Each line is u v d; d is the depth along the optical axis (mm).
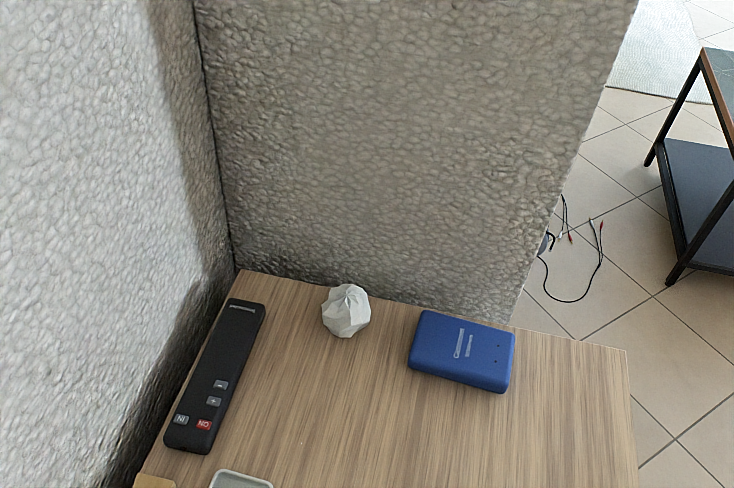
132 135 454
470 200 592
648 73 2514
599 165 2050
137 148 465
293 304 657
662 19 2897
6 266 346
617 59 2584
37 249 371
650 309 1612
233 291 664
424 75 504
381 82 518
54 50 350
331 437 551
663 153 1939
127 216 471
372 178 600
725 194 1429
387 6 468
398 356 618
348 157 587
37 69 339
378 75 514
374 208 629
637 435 1349
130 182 465
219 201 662
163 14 463
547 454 552
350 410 572
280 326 635
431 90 513
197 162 583
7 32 312
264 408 568
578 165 2042
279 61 526
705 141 2191
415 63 498
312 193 633
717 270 1591
